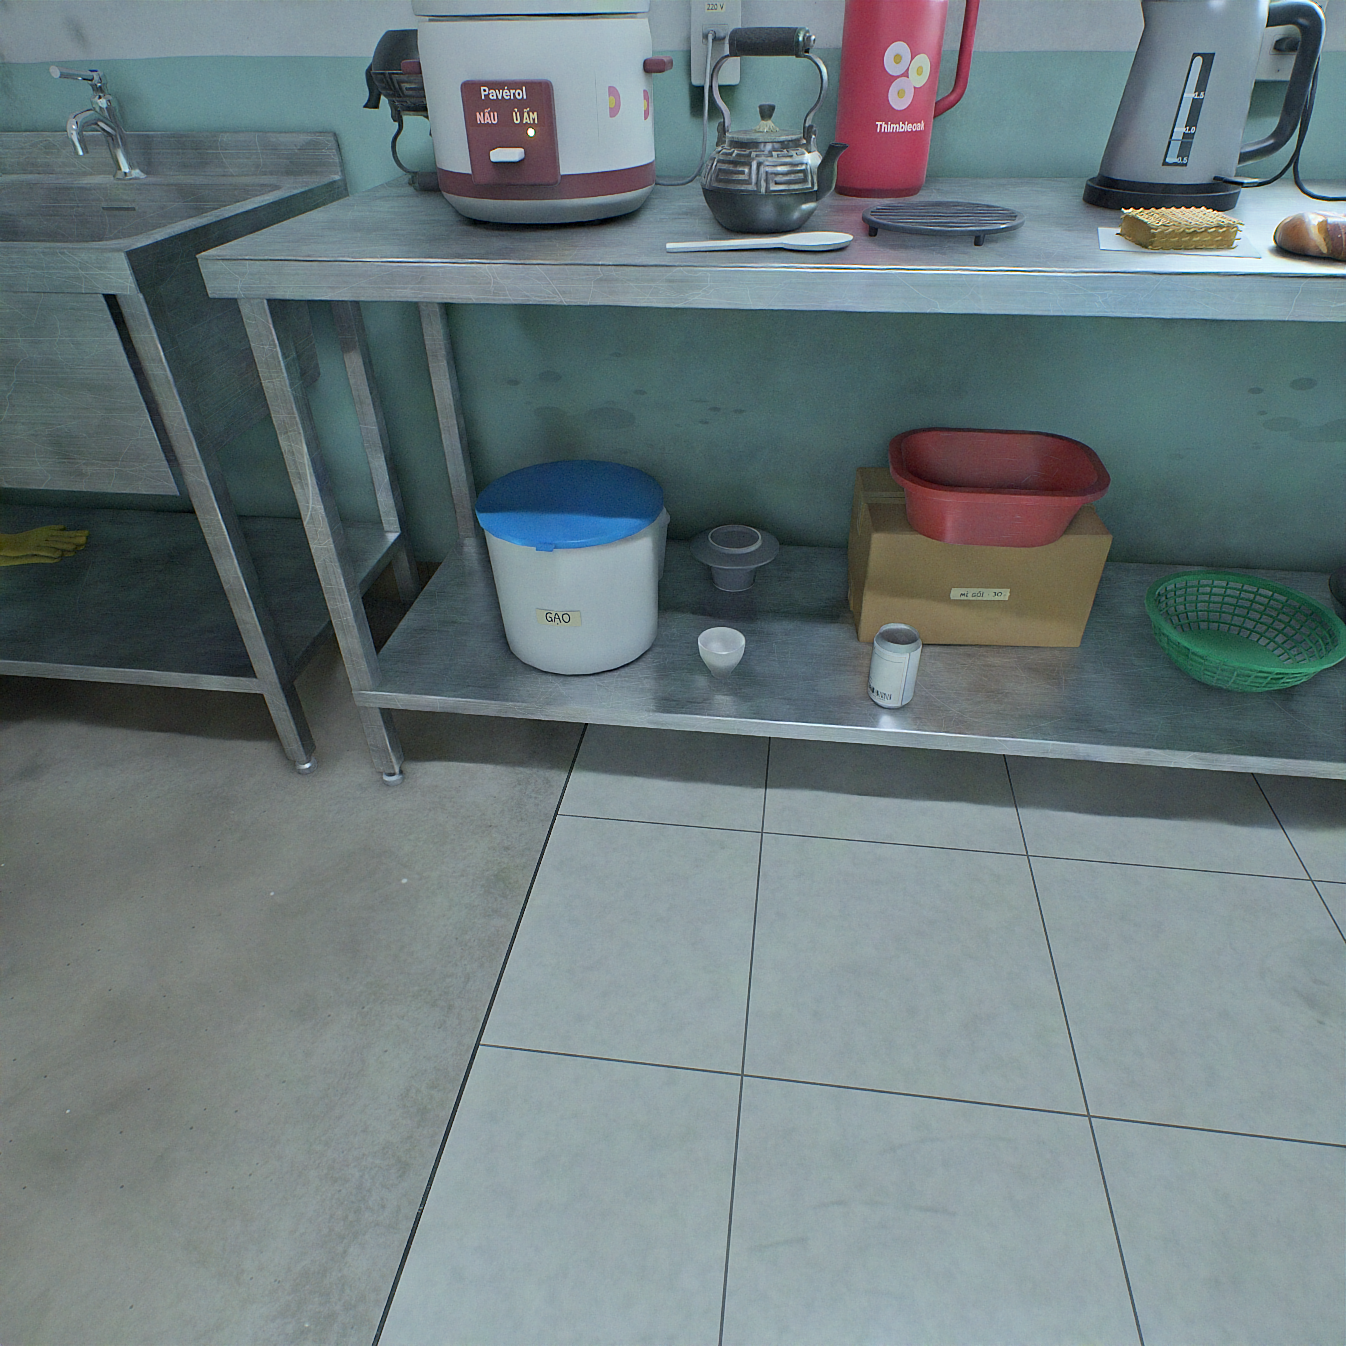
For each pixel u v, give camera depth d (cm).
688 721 131.2
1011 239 98.1
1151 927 123.7
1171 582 143.8
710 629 137.5
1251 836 137.1
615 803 144.6
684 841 137.8
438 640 147.2
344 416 171.6
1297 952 120.1
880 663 126.8
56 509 188.8
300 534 178.2
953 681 136.4
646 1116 103.4
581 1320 87.3
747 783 147.9
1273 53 118.9
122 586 162.6
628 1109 104.1
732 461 166.8
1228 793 144.6
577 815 142.5
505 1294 89.2
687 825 140.5
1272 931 122.9
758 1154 99.8
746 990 116.6
